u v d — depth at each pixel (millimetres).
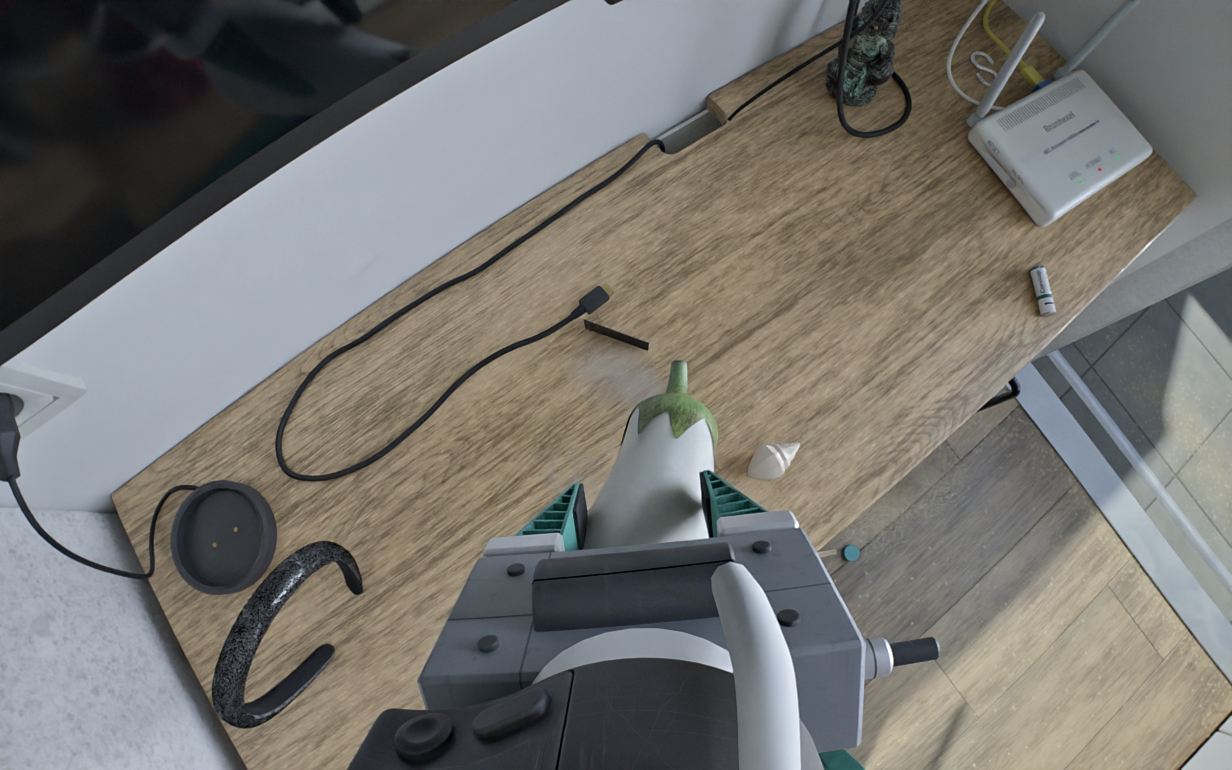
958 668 1032
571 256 544
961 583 1072
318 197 385
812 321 533
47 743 324
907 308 538
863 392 518
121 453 451
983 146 565
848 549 1074
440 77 368
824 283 542
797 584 173
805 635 149
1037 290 537
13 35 122
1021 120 559
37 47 127
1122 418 1157
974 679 1027
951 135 588
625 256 544
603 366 518
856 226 558
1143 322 1214
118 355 369
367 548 477
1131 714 1009
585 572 170
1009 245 558
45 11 123
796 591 170
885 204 565
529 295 534
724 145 576
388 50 198
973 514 1104
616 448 502
